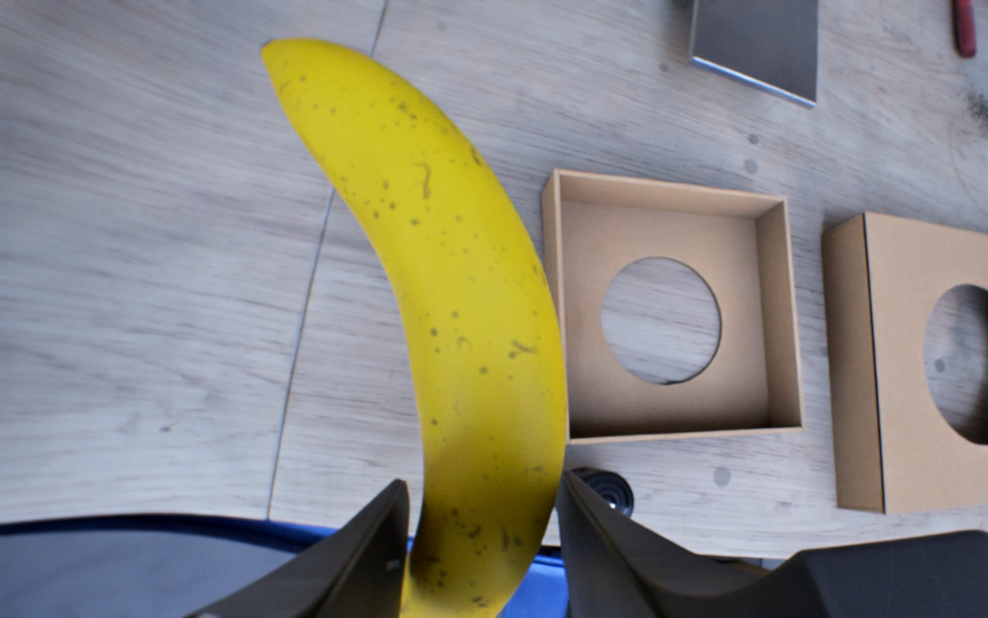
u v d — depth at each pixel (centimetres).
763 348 41.5
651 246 39.2
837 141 47.0
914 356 40.6
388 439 32.3
